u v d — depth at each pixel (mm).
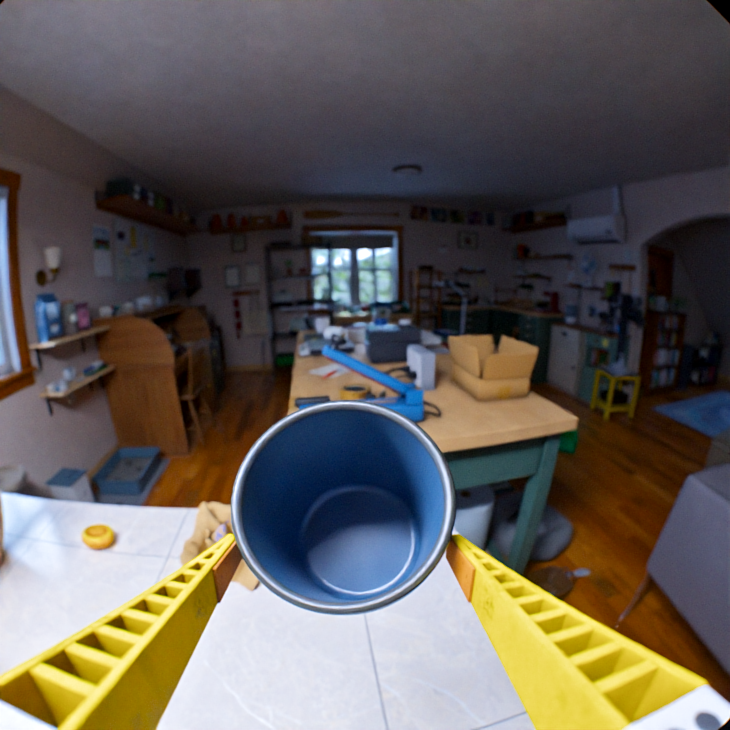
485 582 83
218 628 421
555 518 1542
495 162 2776
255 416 3371
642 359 3366
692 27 546
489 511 1158
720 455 1451
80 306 1941
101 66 935
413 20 966
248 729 266
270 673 354
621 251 2947
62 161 1516
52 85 913
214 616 443
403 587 92
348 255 5007
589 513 1655
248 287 4810
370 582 168
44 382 1622
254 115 1834
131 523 645
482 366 1305
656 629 827
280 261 4782
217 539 521
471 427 891
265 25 962
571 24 798
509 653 61
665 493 1648
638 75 973
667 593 737
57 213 1649
